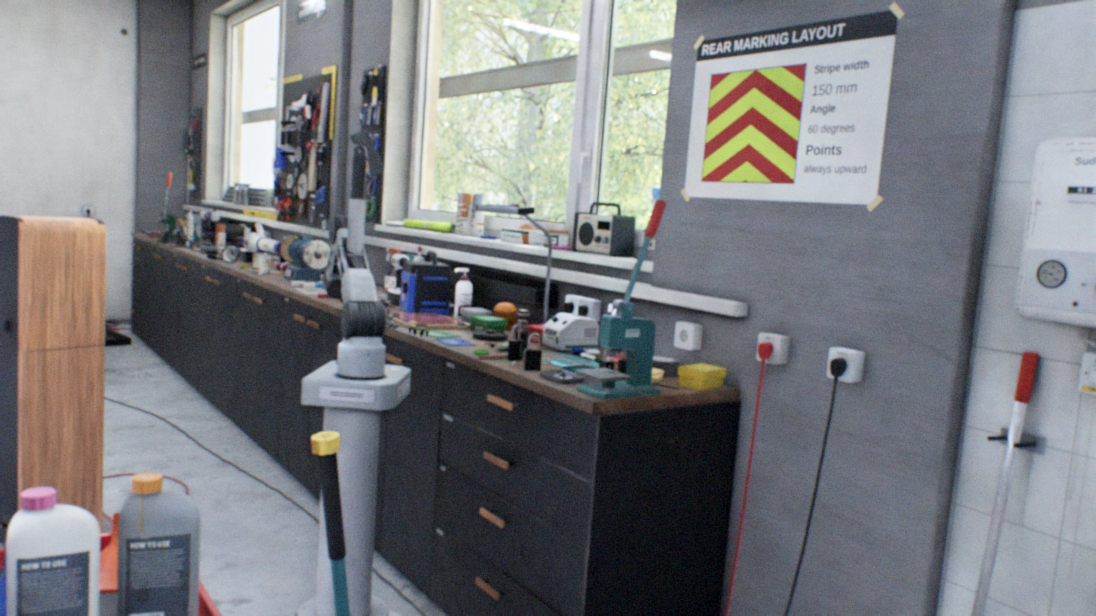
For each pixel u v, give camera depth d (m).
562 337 3.061
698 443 2.541
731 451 2.631
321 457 1.605
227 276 5.320
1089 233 1.698
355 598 2.641
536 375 2.603
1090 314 1.698
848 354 2.263
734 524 2.656
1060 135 1.929
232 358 5.240
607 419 2.320
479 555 2.830
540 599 2.545
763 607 2.564
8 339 3.158
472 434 2.858
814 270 2.405
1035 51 1.972
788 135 2.474
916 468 2.156
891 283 2.209
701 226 2.762
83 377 3.283
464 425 2.902
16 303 3.098
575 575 2.395
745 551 2.620
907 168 2.170
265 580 3.194
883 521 2.233
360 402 2.529
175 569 1.187
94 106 8.336
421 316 3.550
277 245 5.260
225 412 5.381
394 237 4.786
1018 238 2.006
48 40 8.045
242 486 4.173
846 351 2.269
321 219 5.489
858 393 2.292
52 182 8.219
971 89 2.034
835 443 2.352
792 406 2.471
